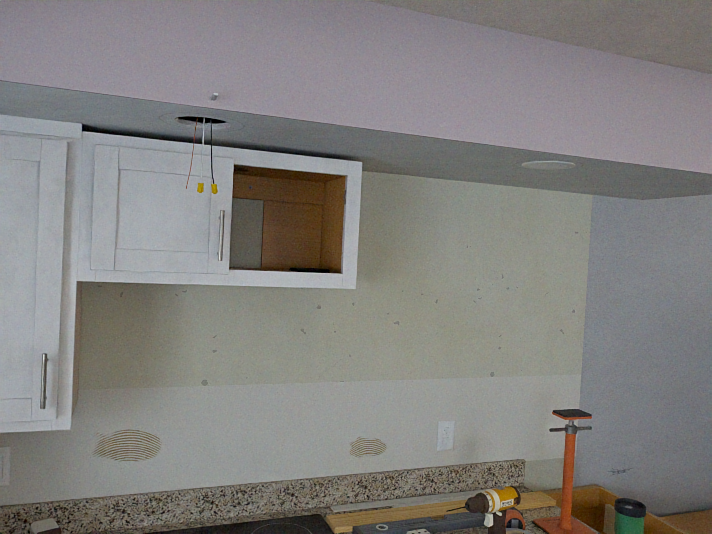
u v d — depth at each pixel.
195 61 1.239
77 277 1.519
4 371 1.458
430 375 2.239
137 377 1.870
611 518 2.400
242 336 1.981
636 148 1.667
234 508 1.976
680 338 2.682
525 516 2.099
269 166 1.681
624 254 2.546
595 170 1.826
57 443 1.797
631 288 2.568
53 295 1.481
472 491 2.283
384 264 2.152
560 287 2.434
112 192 1.519
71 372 1.524
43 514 1.773
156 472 1.903
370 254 2.131
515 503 1.744
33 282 1.472
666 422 2.675
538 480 2.438
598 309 2.509
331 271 1.933
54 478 1.798
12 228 1.450
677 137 1.720
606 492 2.455
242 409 1.992
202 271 1.607
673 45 1.545
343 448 2.127
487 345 2.322
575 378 2.482
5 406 1.455
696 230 2.688
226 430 1.976
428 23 1.424
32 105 1.323
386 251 2.152
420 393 2.227
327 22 1.335
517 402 2.384
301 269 1.826
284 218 2.007
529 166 1.795
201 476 1.954
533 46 1.532
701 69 1.719
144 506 1.874
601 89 1.615
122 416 1.859
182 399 1.921
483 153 1.632
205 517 1.943
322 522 1.958
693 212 2.677
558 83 1.564
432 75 1.433
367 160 1.863
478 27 1.472
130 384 1.863
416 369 2.217
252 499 1.996
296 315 2.044
